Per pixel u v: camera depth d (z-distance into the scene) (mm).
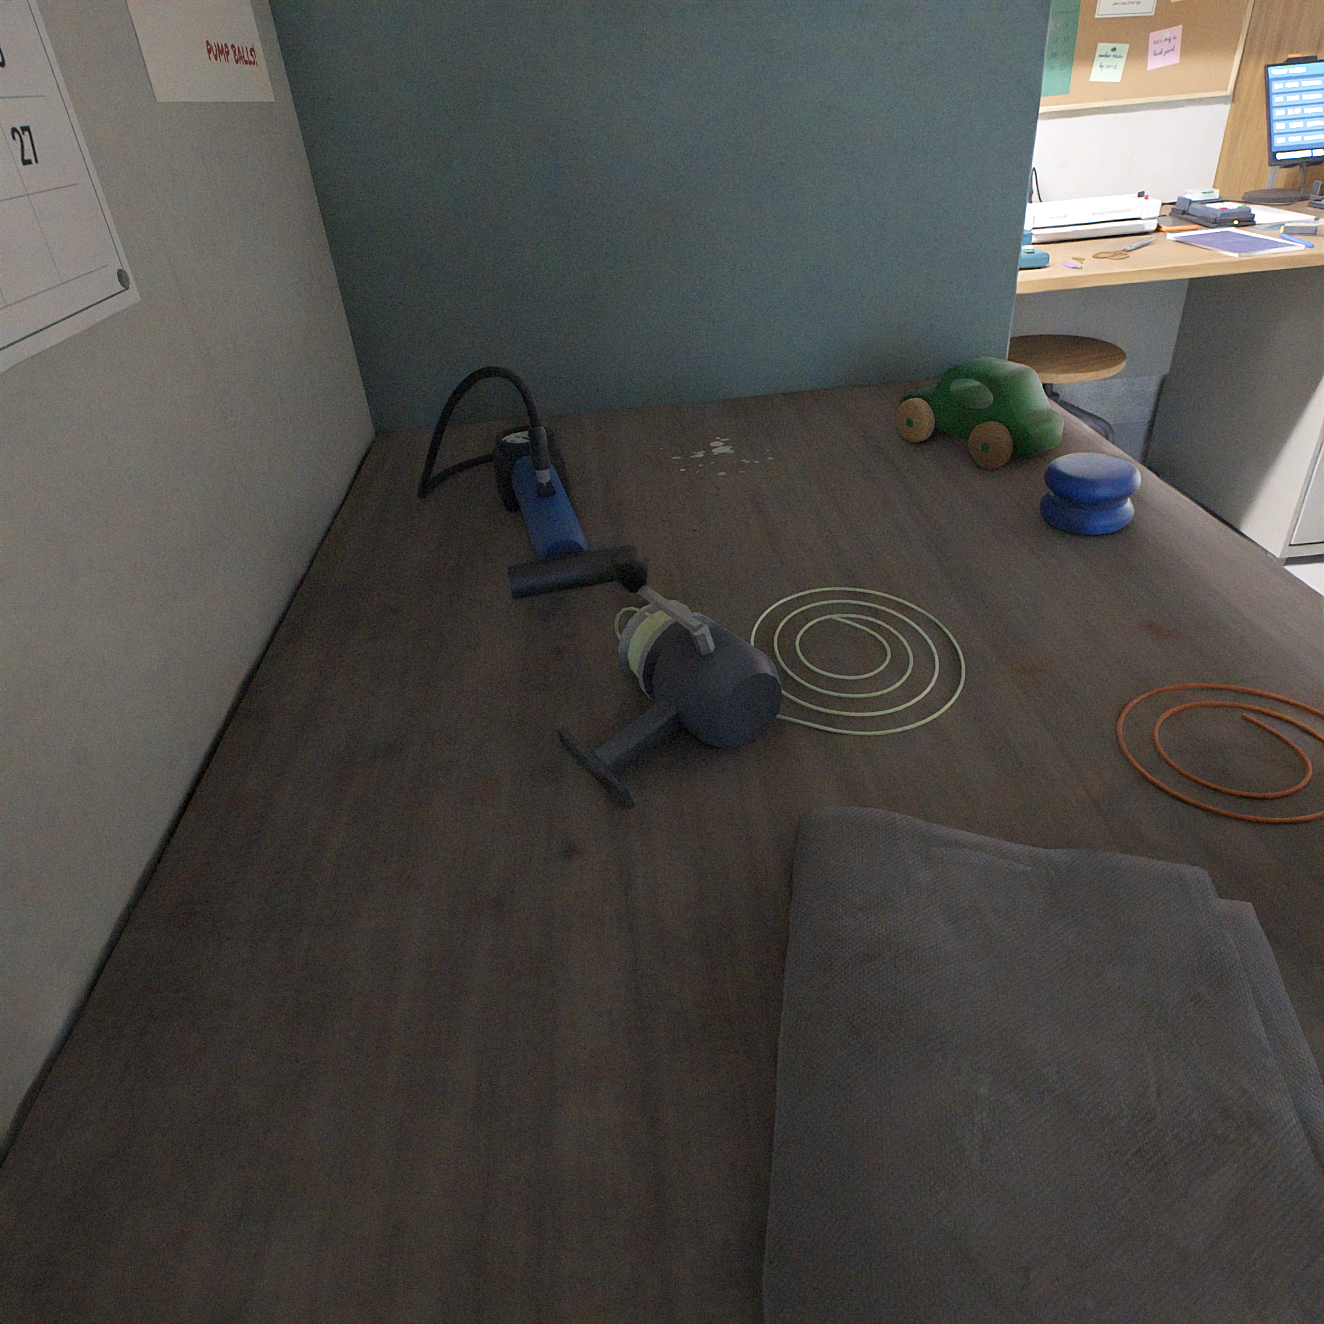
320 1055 308
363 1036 313
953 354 851
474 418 849
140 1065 310
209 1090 300
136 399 425
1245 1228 230
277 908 364
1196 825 365
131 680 397
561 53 705
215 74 556
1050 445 656
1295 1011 295
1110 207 2062
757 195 768
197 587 466
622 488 689
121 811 379
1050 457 678
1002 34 720
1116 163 2376
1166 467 2687
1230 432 2393
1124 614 496
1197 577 522
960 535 586
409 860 381
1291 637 467
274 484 586
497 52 702
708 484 683
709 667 402
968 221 791
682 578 565
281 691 494
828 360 845
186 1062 309
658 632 430
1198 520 579
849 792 395
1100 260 1915
